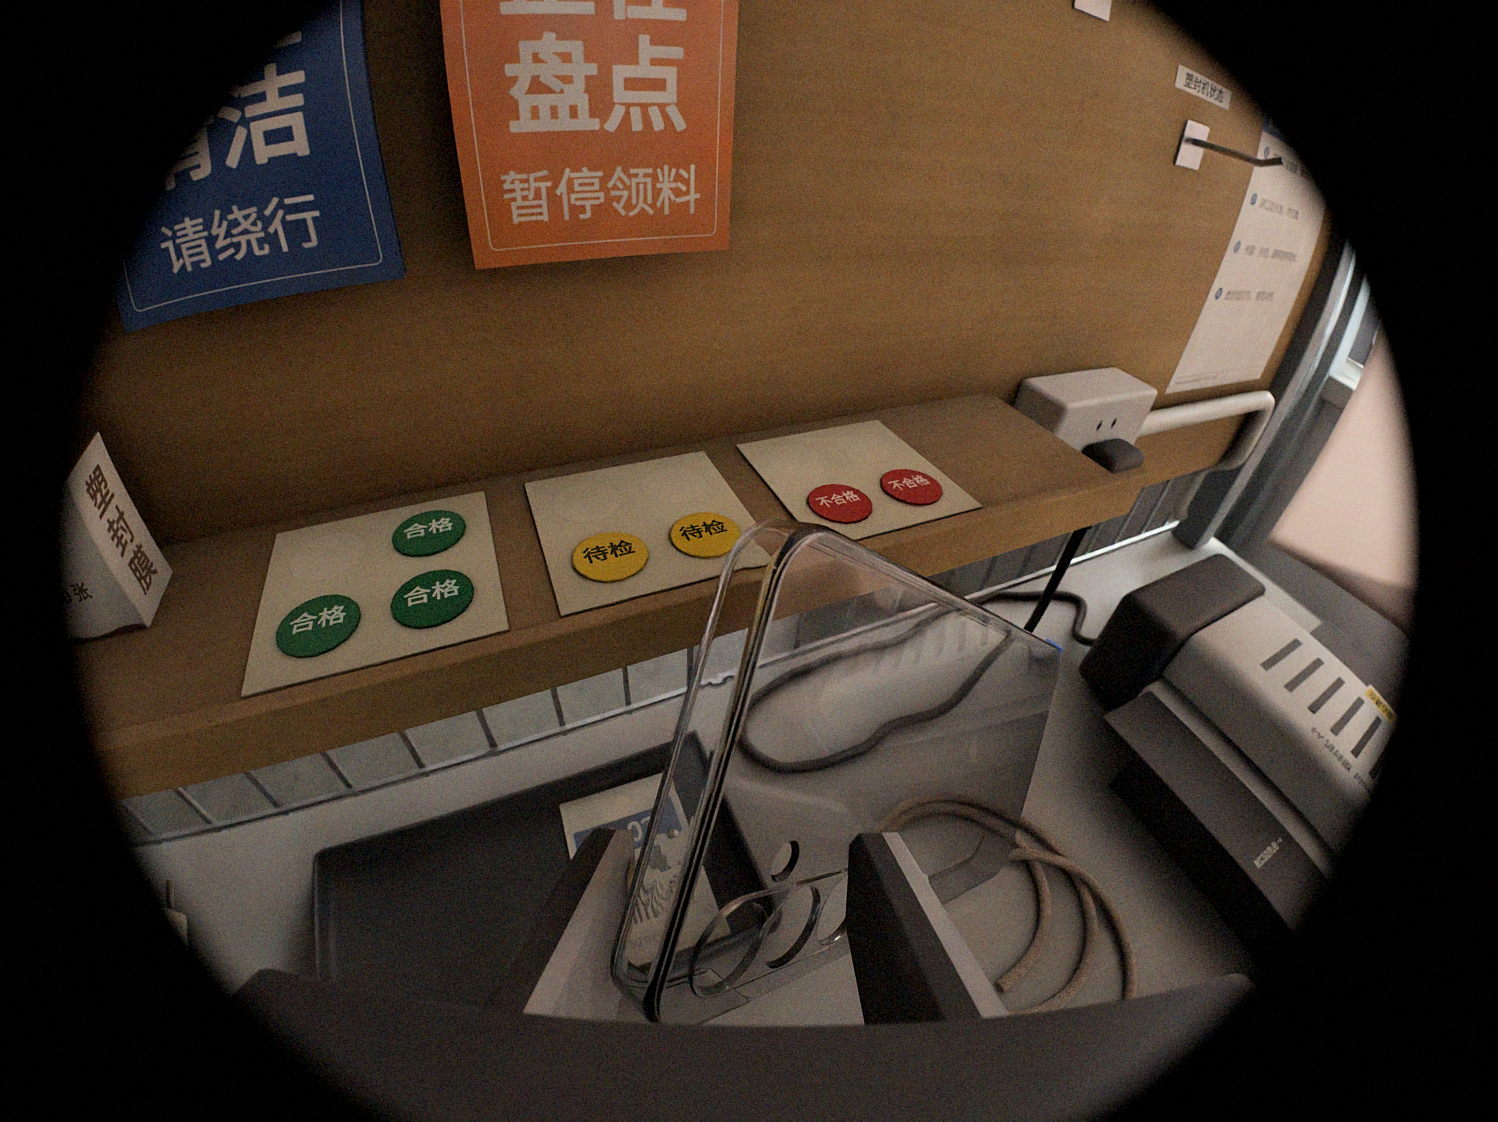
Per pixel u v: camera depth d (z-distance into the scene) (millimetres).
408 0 132
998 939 296
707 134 167
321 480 203
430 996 258
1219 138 272
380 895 292
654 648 178
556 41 138
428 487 223
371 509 211
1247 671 330
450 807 337
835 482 239
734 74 160
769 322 240
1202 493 548
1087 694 426
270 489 196
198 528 192
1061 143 240
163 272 128
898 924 75
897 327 268
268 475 193
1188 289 338
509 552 197
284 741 141
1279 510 717
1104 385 325
